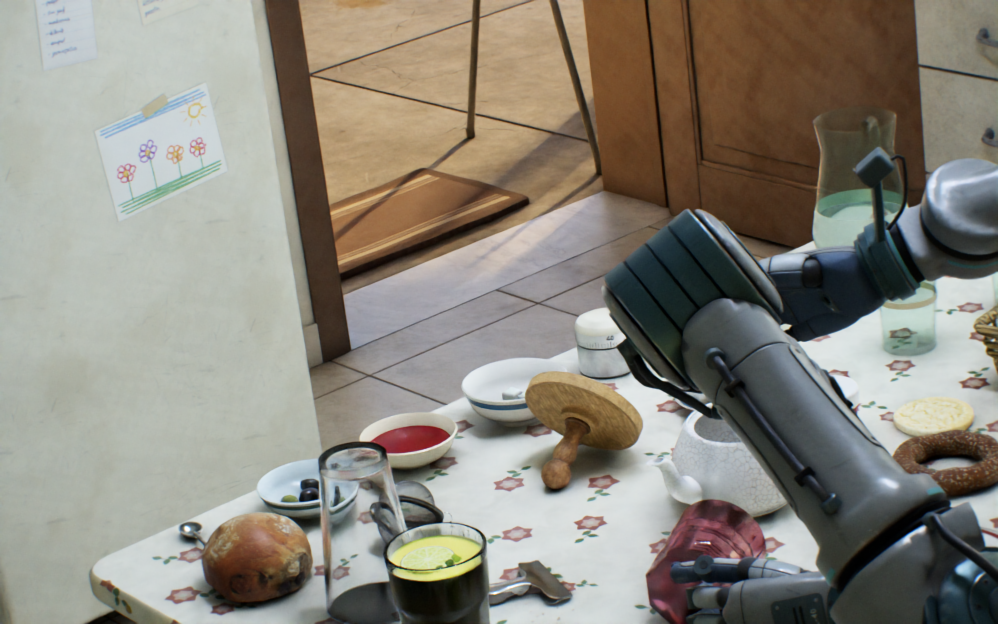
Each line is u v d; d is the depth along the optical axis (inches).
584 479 94.41
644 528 89.97
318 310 184.89
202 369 147.58
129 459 145.53
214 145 144.62
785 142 192.96
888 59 181.37
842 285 75.02
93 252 140.84
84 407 142.70
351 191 223.67
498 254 203.60
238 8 143.65
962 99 161.96
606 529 90.27
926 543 54.49
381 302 196.62
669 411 99.28
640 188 211.36
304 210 182.03
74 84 137.62
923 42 162.98
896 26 179.63
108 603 91.25
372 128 240.98
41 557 142.95
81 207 139.67
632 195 212.51
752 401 57.38
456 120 240.08
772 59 190.97
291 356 151.71
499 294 195.29
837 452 56.06
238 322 148.56
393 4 285.46
